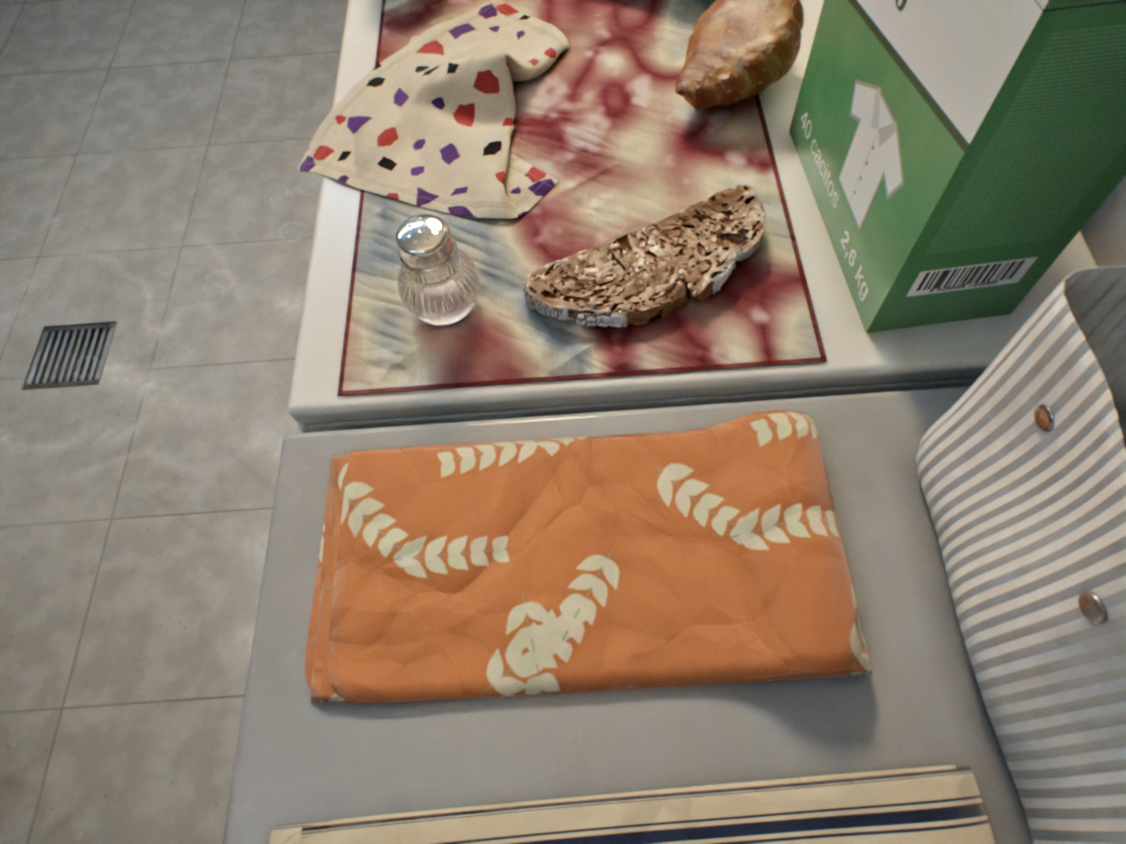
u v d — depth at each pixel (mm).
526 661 378
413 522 414
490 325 483
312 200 1706
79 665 1222
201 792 1125
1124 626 256
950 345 466
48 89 1928
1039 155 348
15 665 1226
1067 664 289
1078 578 275
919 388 483
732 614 381
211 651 1226
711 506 411
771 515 391
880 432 439
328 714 374
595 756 361
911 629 384
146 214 1703
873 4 406
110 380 1489
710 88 537
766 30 530
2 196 1747
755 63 528
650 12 634
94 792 1131
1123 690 269
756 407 450
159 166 1777
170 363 1503
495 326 483
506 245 515
